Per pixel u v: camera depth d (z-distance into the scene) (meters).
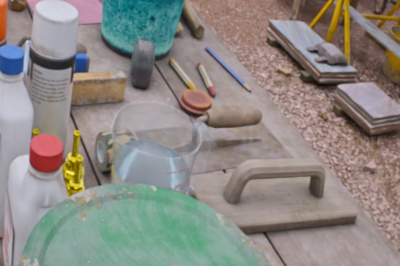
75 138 0.840
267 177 0.911
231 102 1.199
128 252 0.516
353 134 3.063
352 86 3.199
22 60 0.691
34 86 0.817
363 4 4.923
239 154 1.054
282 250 0.881
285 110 3.088
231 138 1.073
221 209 0.891
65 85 0.826
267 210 0.918
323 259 0.888
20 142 0.703
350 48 4.039
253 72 3.333
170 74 1.226
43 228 0.507
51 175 0.605
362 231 0.969
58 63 0.802
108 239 0.522
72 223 0.526
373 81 3.701
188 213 0.578
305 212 0.939
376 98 3.158
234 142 1.072
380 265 0.911
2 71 0.686
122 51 1.229
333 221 0.955
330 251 0.907
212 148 1.046
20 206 0.609
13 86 0.694
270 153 1.083
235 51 3.496
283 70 3.397
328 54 3.427
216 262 0.534
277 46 3.707
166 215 0.567
